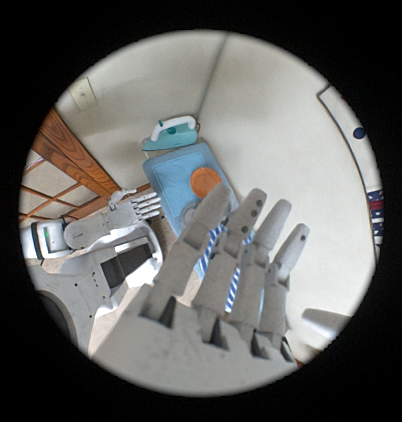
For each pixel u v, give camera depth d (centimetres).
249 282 6.1
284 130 35.7
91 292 24.9
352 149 21.0
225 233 7.2
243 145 53.9
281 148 39.9
